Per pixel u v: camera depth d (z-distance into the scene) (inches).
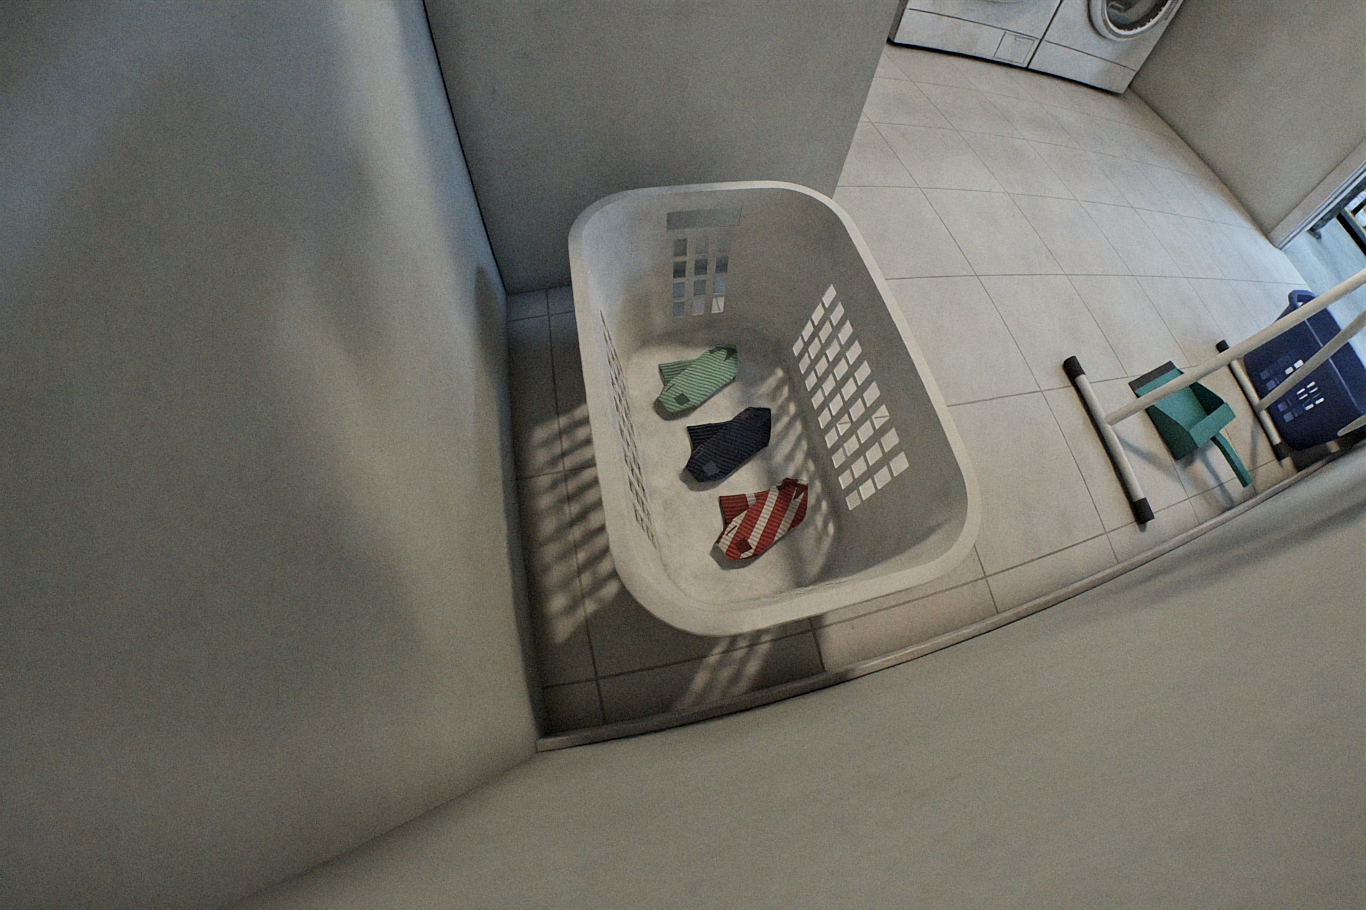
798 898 3.59
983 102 57.77
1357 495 10.42
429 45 17.97
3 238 2.38
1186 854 2.09
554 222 30.65
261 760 5.36
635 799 8.84
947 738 7.49
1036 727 6.22
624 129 25.86
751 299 33.76
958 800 4.73
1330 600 4.59
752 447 30.86
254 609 6.18
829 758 8.72
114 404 4.01
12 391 2.62
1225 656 5.14
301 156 8.53
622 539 18.12
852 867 3.94
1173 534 32.53
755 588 28.27
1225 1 50.10
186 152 5.05
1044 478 33.30
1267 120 52.59
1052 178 51.33
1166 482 34.49
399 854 6.33
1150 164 60.05
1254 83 52.11
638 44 21.45
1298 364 45.40
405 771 9.43
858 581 18.91
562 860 5.71
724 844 5.43
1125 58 63.39
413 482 13.95
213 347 5.97
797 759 9.38
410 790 9.36
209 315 5.88
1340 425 31.93
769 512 29.29
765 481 31.01
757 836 5.47
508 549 24.58
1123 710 5.27
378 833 7.58
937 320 38.29
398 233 14.61
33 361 2.87
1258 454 37.46
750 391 33.54
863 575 22.95
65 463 3.25
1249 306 48.26
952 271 41.03
